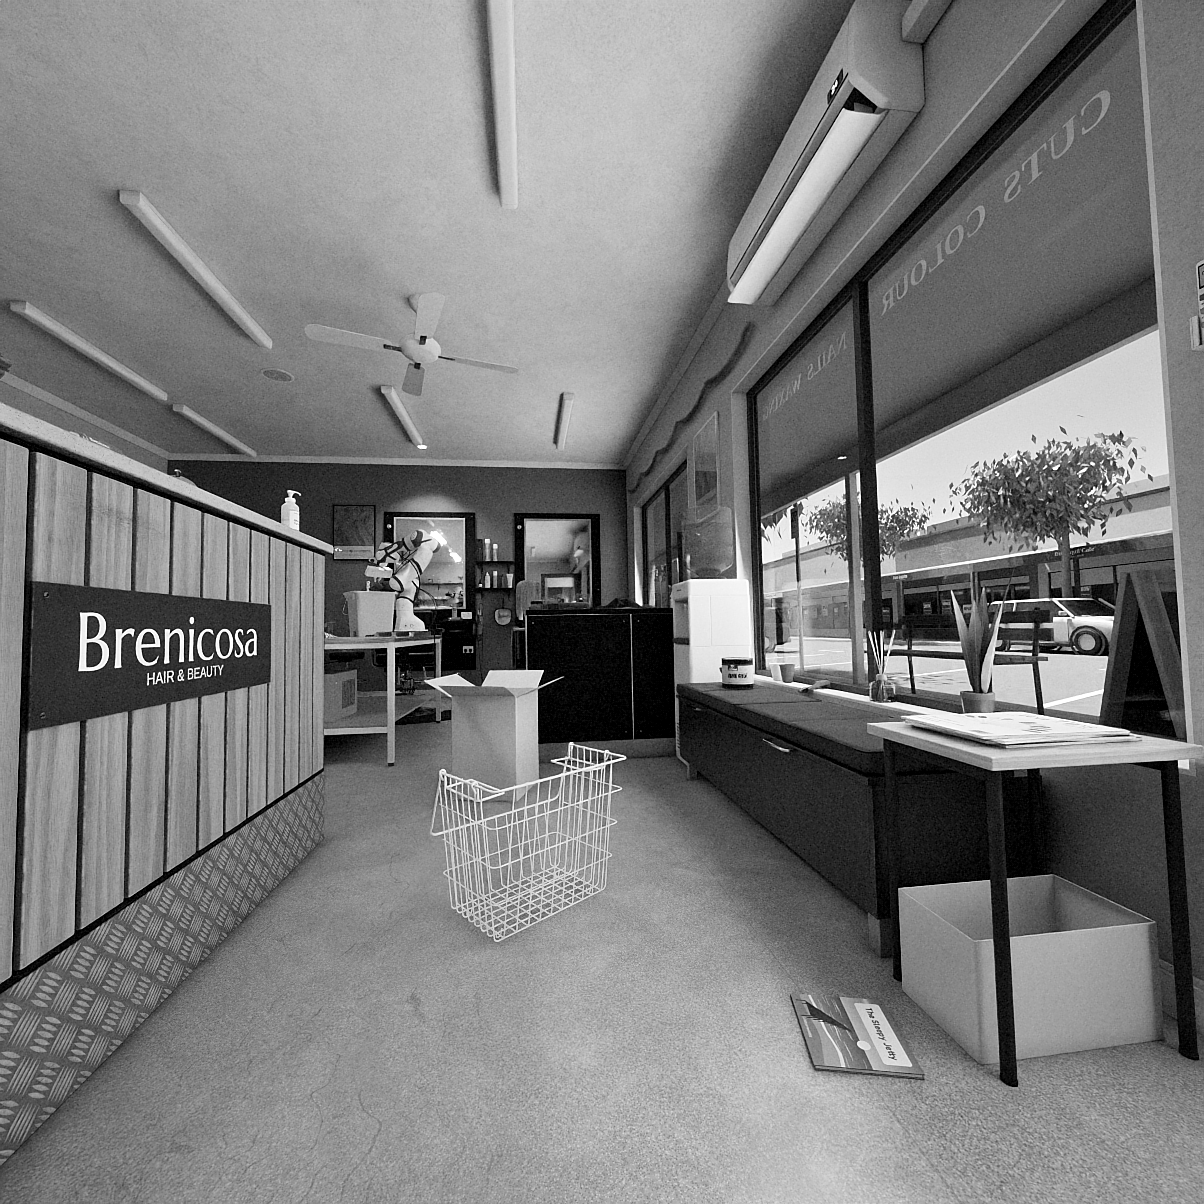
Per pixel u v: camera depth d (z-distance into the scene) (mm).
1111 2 1138
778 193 1982
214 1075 875
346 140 2089
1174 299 961
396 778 2639
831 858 1290
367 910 1387
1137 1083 829
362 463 5892
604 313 3265
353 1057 907
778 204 2011
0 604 727
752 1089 830
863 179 1809
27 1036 767
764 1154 728
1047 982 890
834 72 1620
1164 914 988
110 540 919
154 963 1027
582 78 1870
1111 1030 901
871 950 1179
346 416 4744
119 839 932
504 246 2681
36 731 777
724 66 1839
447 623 5596
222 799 1245
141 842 984
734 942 1218
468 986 1083
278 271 2835
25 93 1887
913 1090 823
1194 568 937
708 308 3233
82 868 856
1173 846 891
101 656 890
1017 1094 813
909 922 1026
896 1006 1005
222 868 1257
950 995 927
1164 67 972
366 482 5897
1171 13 961
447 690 2234
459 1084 849
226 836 1280
